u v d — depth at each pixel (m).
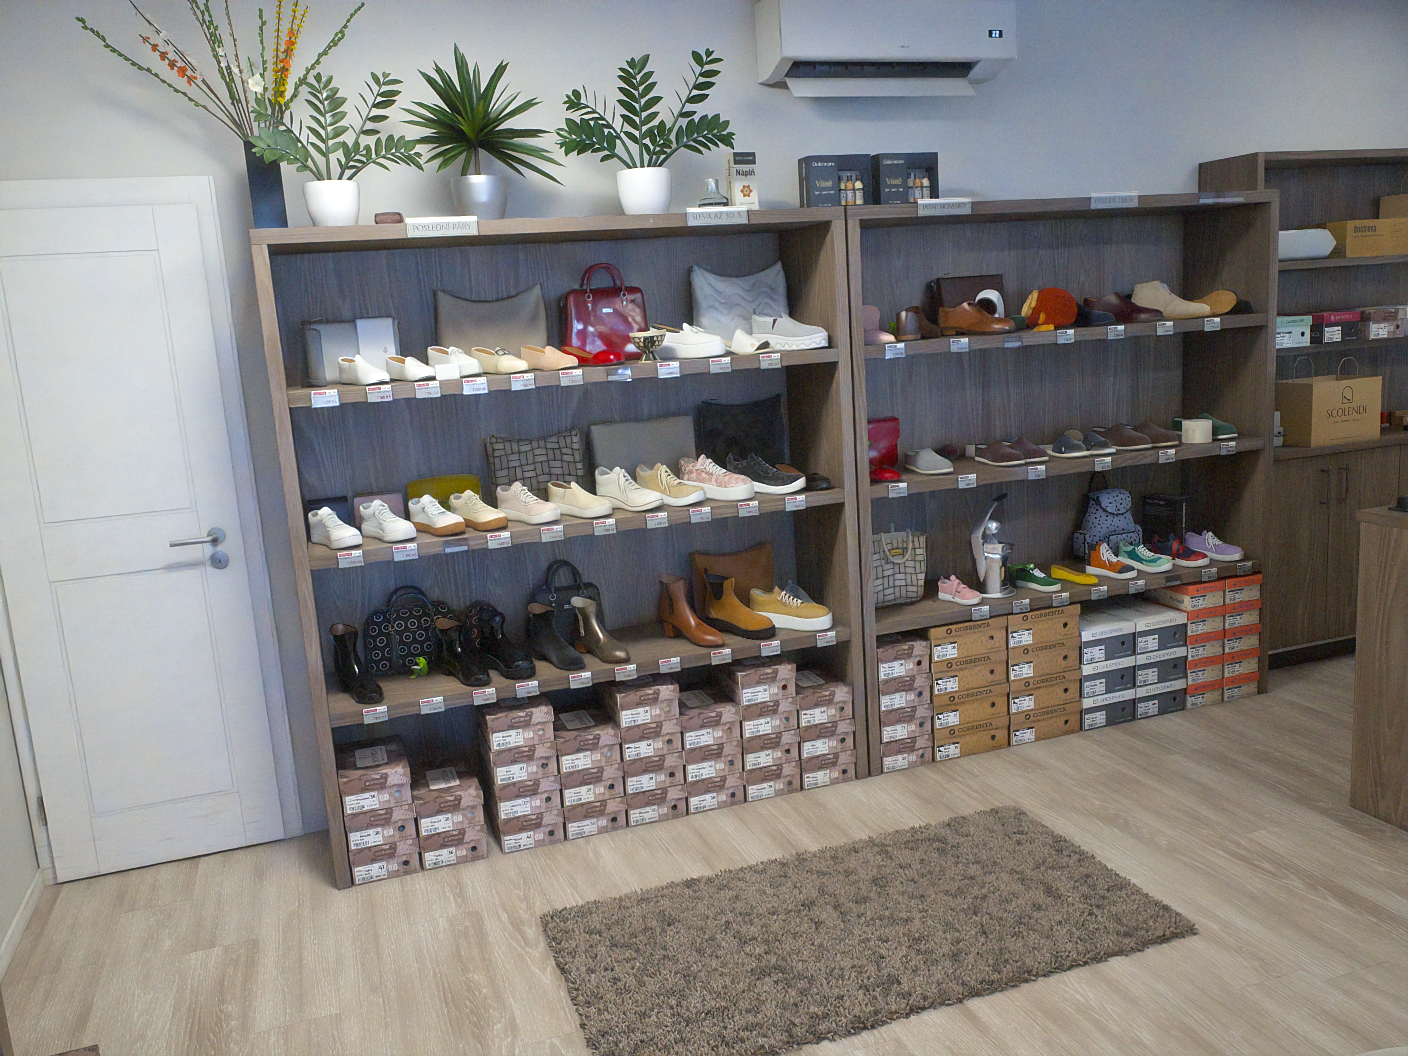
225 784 3.629
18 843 3.340
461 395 3.686
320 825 3.775
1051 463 3.971
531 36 3.619
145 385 3.383
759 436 3.915
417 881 3.385
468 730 3.860
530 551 3.837
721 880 3.236
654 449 3.801
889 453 4.104
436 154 3.343
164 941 3.140
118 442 3.382
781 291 3.870
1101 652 4.154
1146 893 3.007
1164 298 4.204
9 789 3.321
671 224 3.389
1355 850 3.201
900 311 4.154
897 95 3.882
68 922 3.280
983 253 4.230
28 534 3.340
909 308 3.874
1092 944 2.801
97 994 2.903
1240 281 4.269
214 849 3.648
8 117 3.193
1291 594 4.610
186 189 3.354
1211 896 3.013
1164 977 2.677
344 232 3.096
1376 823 3.347
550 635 3.618
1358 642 3.361
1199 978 2.665
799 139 3.961
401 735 3.788
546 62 3.645
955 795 3.722
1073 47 4.257
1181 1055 2.405
